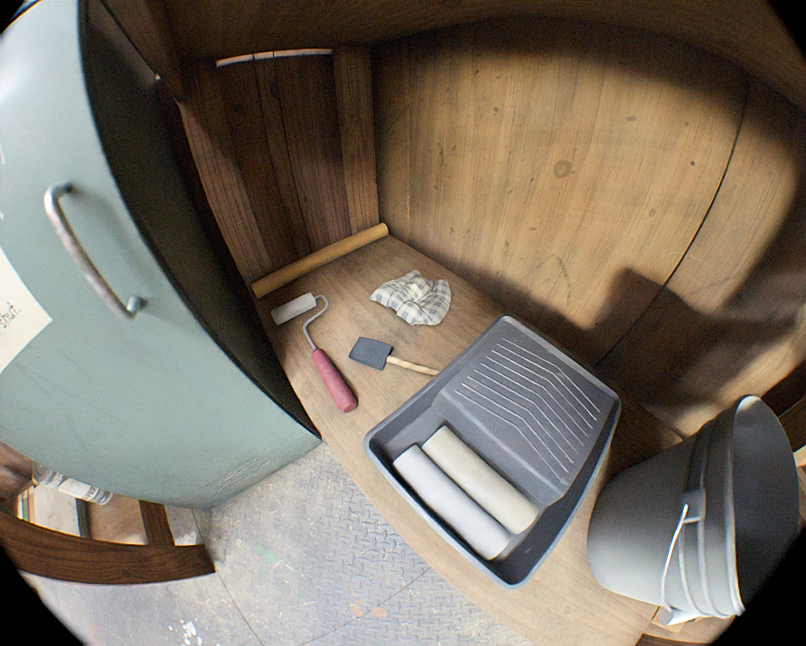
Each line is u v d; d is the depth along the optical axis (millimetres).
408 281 538
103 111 61
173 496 255
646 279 252
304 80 421
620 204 247
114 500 178
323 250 619
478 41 265
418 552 192
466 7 188
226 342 263
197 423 247
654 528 76
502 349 375
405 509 238
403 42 361
